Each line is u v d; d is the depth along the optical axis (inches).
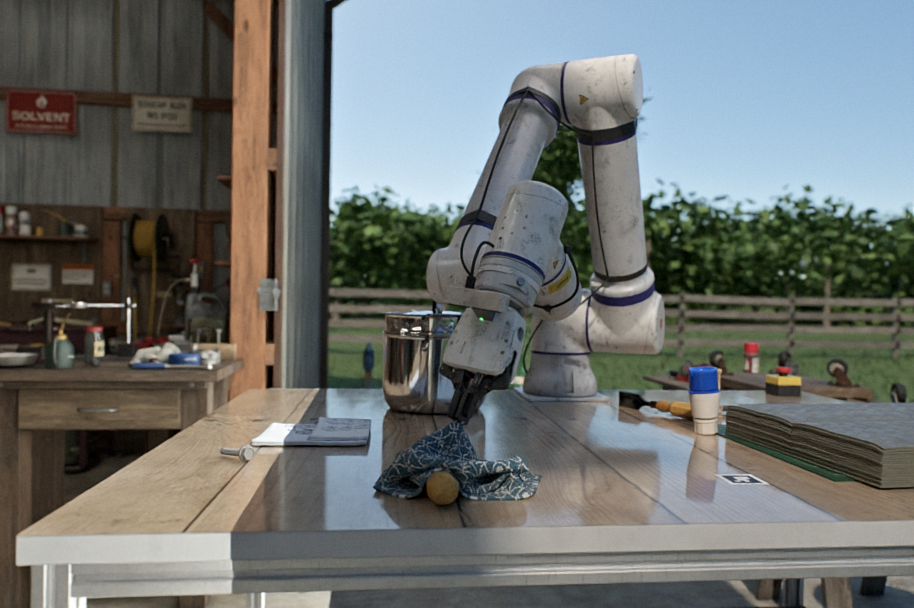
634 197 62.70
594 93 57.54
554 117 56.15
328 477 39.26
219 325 122.82
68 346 93.65
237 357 112.93
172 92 195.87
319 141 192.19
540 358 72.60
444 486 33.33
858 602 103.69
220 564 30.29
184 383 95.13
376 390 76.41
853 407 52.61
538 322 72.87
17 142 190.79
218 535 29.88
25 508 95.71
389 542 30.68
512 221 40.68
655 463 44.15
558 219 41.49
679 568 32.67
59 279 190.97
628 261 65.41
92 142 193.33
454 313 62.83
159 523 30.88
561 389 70.82
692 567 32.82
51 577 29.89
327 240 195.58
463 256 46.85
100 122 193.60
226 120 197.96
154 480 37.97
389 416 59.81
